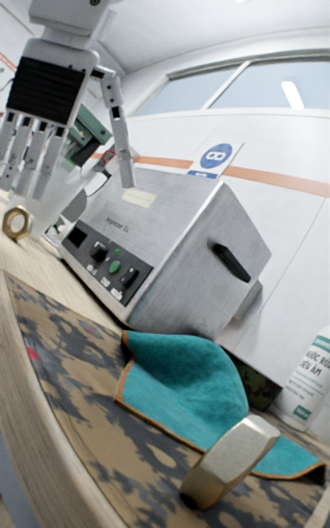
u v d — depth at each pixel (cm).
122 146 28.3
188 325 40.6
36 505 6.9
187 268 36.8
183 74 224.4
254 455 8.2
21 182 27.9
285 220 83.7
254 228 42.7
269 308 72.5
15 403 10.6
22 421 9.7
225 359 24.1
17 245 35.3
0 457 17.4
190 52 243.8
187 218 36.8
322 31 134.7
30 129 26.8
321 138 91.2
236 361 40.9
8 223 36.4
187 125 152.4
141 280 35.4
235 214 39.1
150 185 46.5
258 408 38.8
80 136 168.5
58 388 11.7
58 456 7.8
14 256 28.8
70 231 54.7
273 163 99.0
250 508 9.9
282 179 92.5
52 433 8.6
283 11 144.9
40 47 21.0
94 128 170.6
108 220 48.2
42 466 7.9
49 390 11.0
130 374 19.9
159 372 23.7
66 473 7.2
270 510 10.2
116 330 32.5
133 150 159.1
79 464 7.7
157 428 14.2
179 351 23.6
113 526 5.5
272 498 11.8
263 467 15.6
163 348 23.5
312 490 15.3
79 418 10.5
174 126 160.9
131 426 12.8
